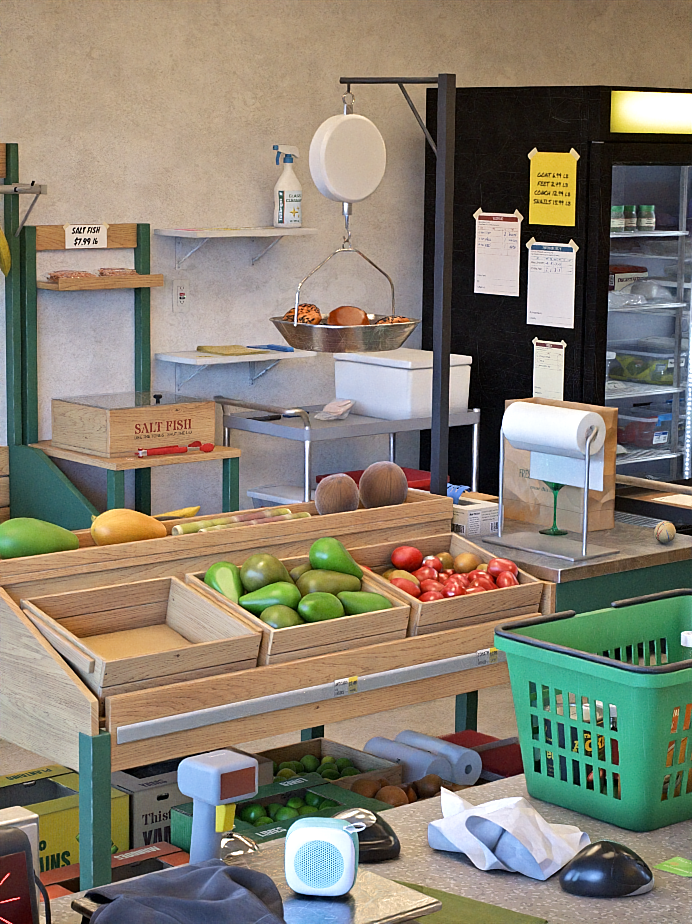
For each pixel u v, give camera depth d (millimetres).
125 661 3905
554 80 8125
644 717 2647
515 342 7144
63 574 4190
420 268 7785
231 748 4915
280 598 4231
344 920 2087
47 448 6614
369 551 4671
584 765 2742
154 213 6964
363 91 7495
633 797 2687
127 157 6865
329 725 6391
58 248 6709
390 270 7688
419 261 7777
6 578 4102
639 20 8399
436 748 5305
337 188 4942
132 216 6908
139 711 3935
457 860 2586
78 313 6816
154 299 7008
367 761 5159
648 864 2581
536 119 6973
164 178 6973
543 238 6999
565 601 4680
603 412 5087
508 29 7928
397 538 4790
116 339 6927
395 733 6314
